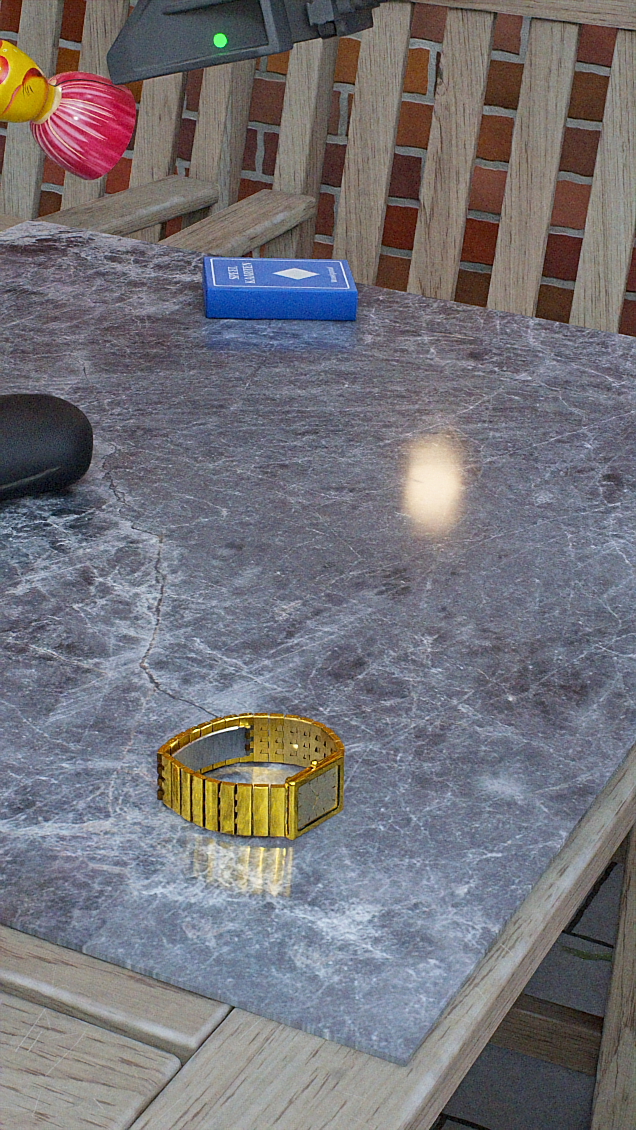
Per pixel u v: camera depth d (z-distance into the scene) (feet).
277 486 3.287
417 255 6.029
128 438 3.442
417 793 2.455
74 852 2.303
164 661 2.727
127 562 3.001
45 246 4.427
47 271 4.265
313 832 2.365
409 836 2.368
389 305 4.171
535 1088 5.688
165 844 2.327
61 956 2.143
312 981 2.109
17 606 2.853
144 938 2.162
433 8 7.573
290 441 3.467
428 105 7.726
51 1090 1.948
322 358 3.857
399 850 2.340
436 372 3.818
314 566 3.020
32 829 2.341
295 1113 1.936
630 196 5.749
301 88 6.032
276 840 2.346
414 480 3.338
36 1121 1.908
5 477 3.113
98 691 2.644
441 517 3.207
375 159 6.027
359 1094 1.965
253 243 5.722
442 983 2.117
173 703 2.625
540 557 3.089
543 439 3.534
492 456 3.451
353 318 4.062
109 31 6.335
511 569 3.045
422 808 2.425
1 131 8.637
